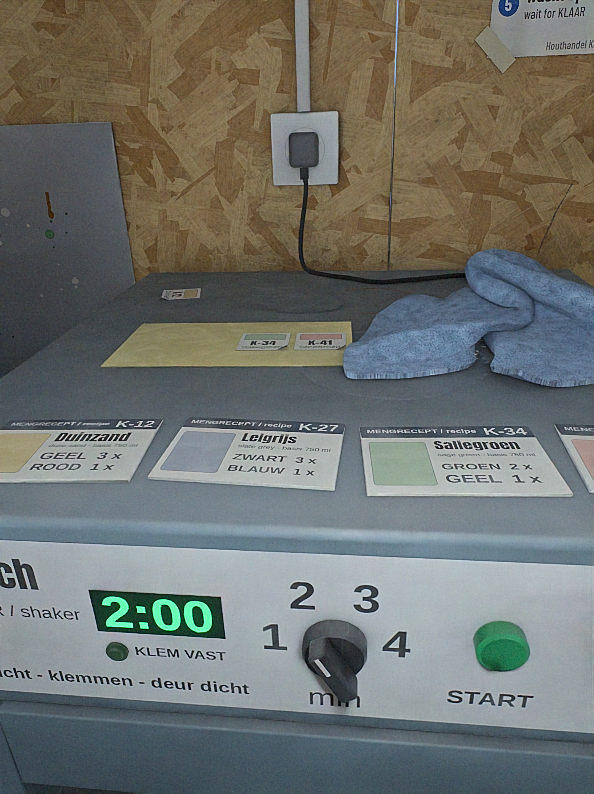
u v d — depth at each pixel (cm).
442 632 29.6
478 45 67.2
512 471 31.7
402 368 44.7
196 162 75.9
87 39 71.1
